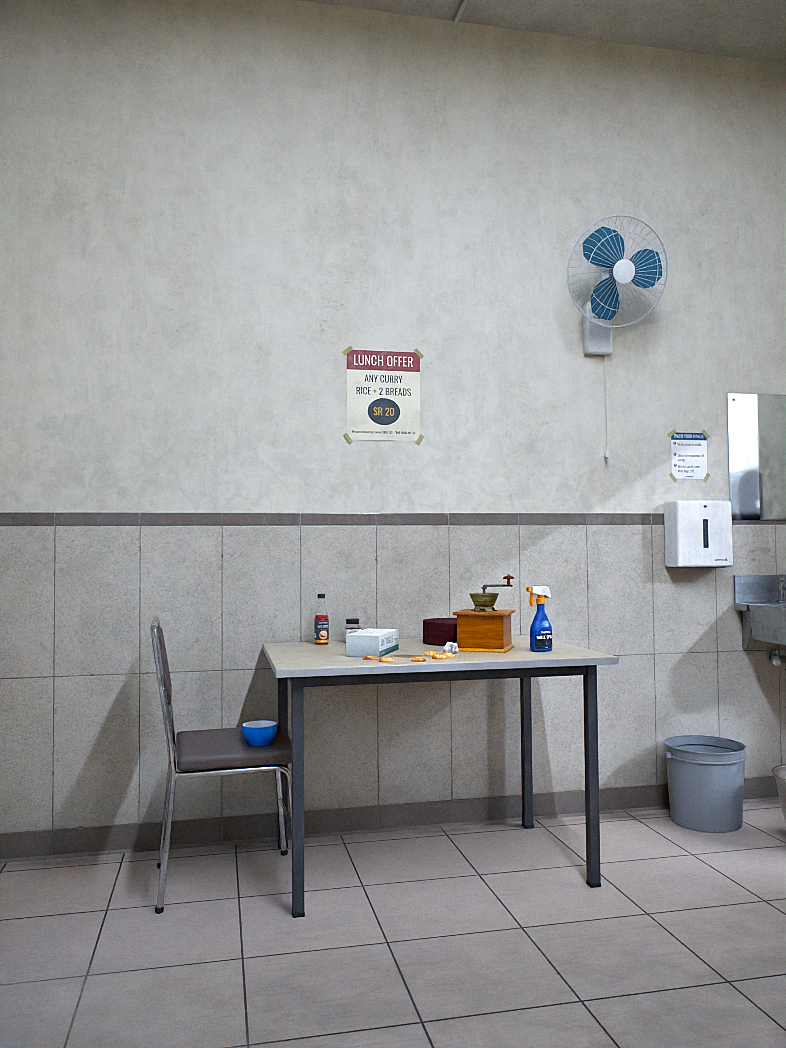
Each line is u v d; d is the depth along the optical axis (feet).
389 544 10.748
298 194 10.684
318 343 10.660
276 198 10.621
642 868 9.280
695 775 10.480
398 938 7.656
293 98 10.721
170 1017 6.388
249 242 10.526
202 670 10.191
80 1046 6.023
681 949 7.402
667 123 11.851
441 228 11.073
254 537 10.389
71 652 9.881
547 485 11.242
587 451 11.385
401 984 6.845
